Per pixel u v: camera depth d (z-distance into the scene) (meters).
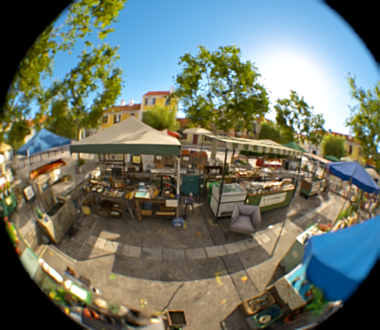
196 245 2.524
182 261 1.992
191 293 1.194
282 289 0.689
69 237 1.329
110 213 2.960
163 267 1.746
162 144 2.508
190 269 1.793
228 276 1.597
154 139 2.680
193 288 1.316
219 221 3.535
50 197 1.338
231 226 2.700
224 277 1.581
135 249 2.045
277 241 2.401
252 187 4.026
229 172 5.597
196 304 0.945
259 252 2.160
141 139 2.619
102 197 3.741
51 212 1.206
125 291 0.883
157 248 2.254
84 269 0.839
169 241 2.556
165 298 1.002
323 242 0.393
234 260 2.029
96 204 3.198
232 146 2.978
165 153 2.559
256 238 2.687
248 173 5.533
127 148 2.368
